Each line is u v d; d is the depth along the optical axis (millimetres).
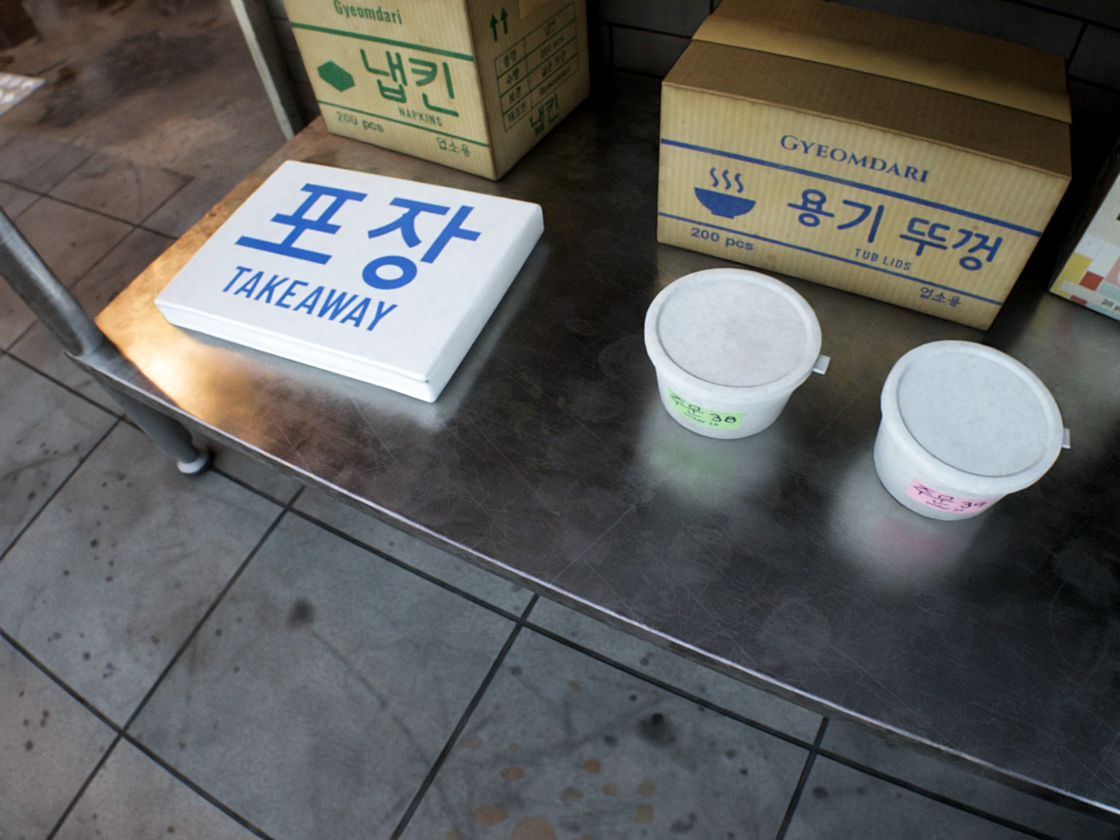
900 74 523
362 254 633
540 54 696
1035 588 460
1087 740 400
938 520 495
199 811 619
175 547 782
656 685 673
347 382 596
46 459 863
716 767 626
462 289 600
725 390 477
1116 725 403
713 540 498
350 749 651
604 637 703
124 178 1211
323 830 609
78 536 796
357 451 557
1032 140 473
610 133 773
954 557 478
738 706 656
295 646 712
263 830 609
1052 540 479
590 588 484
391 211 665
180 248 713
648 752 638
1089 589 456
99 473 846
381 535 779
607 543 502
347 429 569
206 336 638
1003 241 512
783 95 511
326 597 741
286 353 604
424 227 648
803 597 471
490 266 614
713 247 644
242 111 1303
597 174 732
